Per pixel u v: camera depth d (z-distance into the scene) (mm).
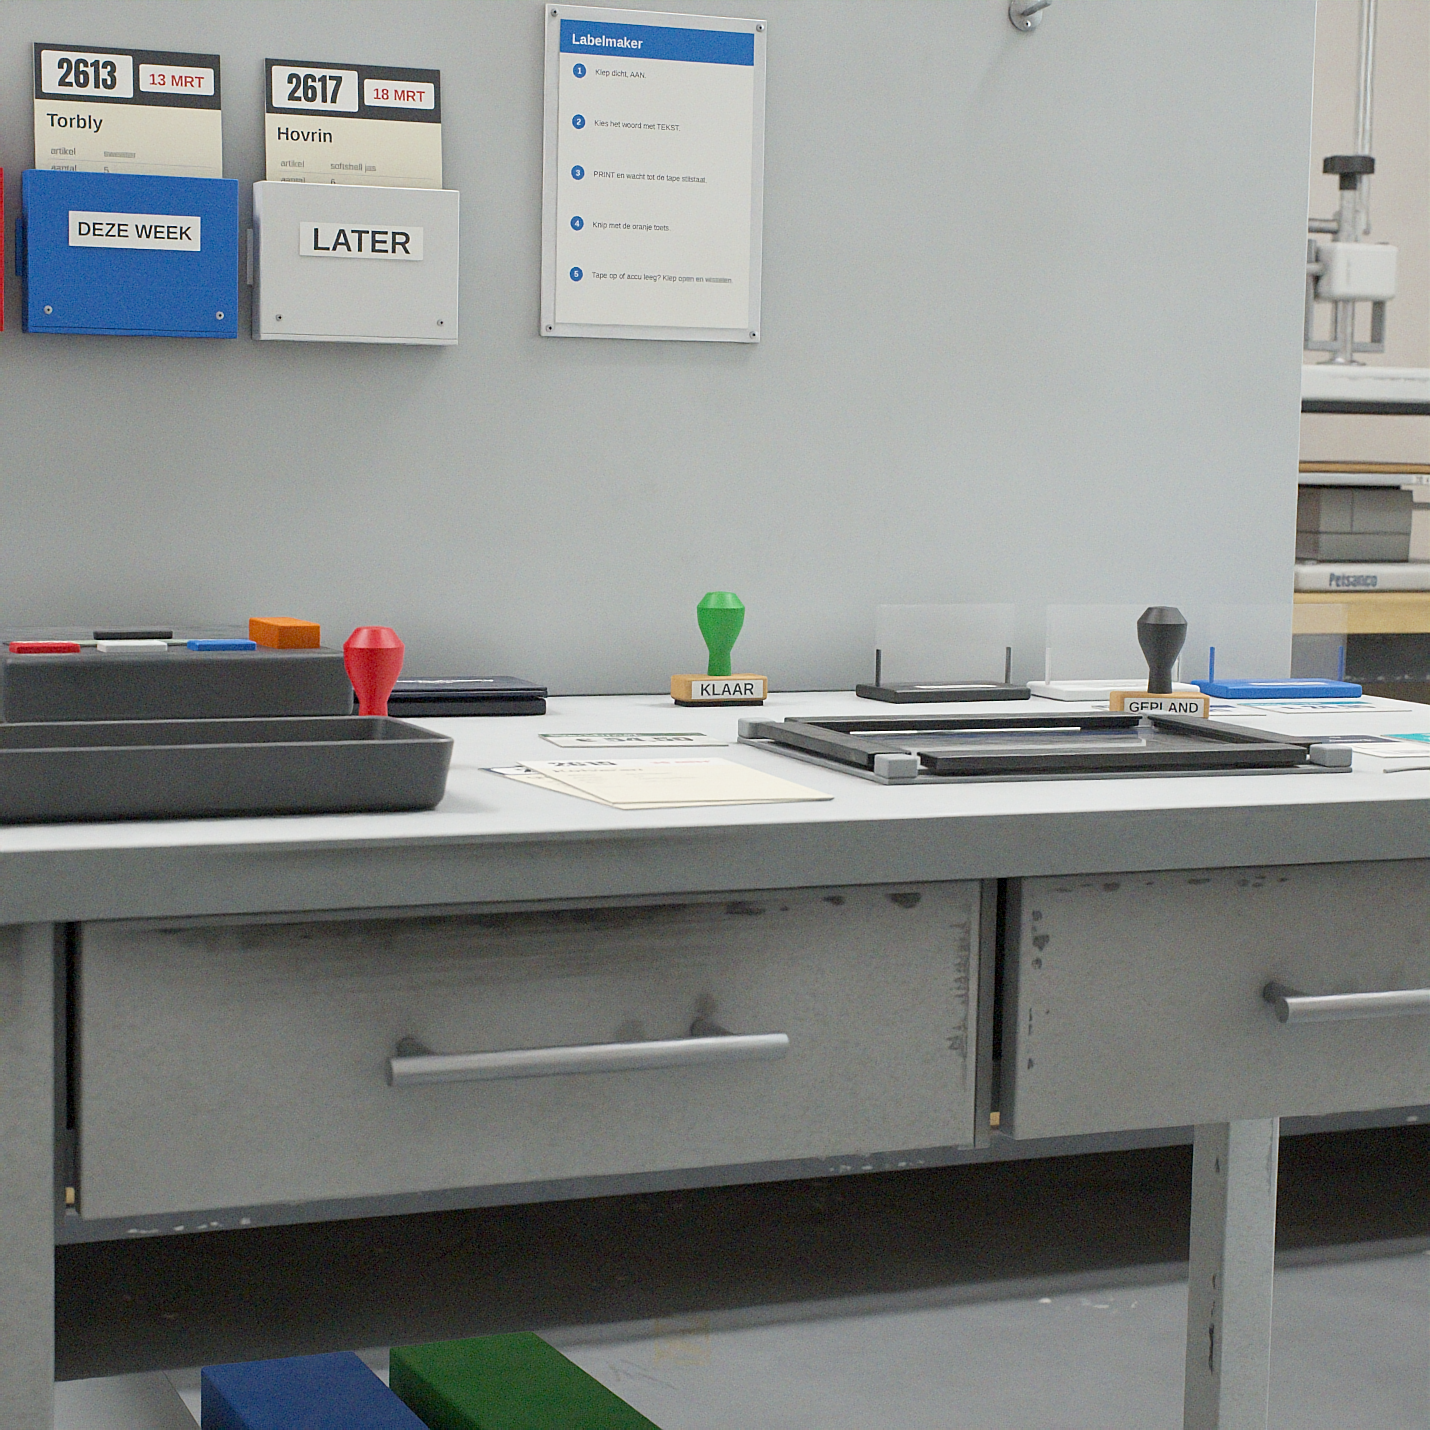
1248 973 1372
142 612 1651
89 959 1160
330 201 1650
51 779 1174
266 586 1678
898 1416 3004
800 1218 3740
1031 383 1856
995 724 1560
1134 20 1860
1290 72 1908
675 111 1742
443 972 1218
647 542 1765
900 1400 3053
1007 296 1843
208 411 1655
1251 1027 1375
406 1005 1213
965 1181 3939
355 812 1232
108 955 1163
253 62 1646
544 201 1717
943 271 1824
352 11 1665
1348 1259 3607
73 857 1122
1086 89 1851
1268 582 1938
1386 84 4194
